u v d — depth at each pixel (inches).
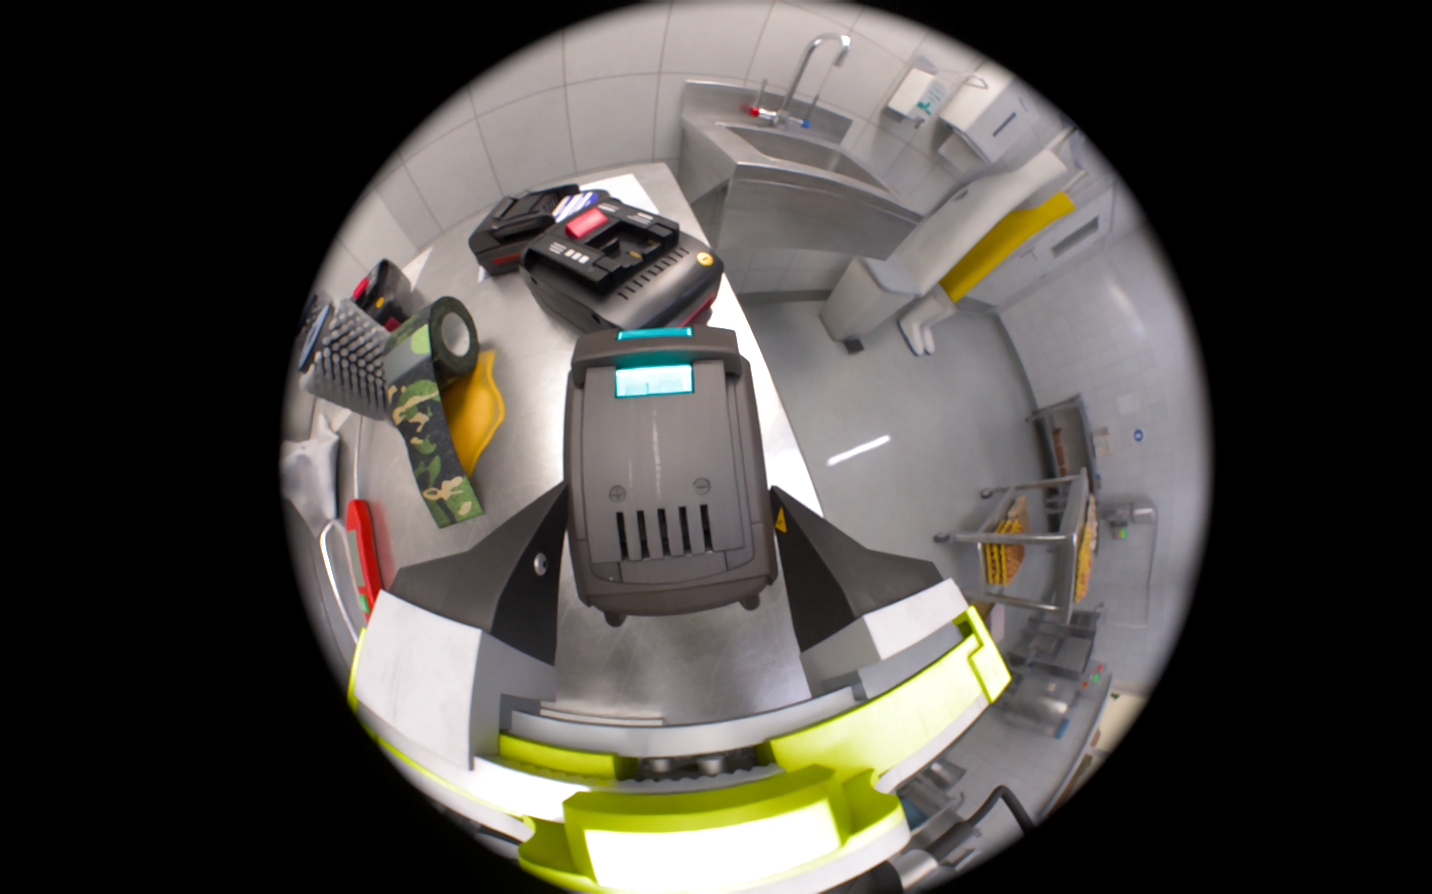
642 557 2.60
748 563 3.47
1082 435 58.42
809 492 5.90
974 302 66.59
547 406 4.75
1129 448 31.96
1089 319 37.87
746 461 3.69
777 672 4.97
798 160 15.11
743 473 3.56
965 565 51.68
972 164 11.84
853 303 40.04
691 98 7.77
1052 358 65.11
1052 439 66.32
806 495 5.87
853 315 41.54
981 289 56.39
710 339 3.10
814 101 8.60
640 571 3.04
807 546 2.83
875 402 50.68
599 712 3.72
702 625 4.82
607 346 2.73
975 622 2.09
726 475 2.97
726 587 3.44
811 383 47.30
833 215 13.71
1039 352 71.13
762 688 4.80
